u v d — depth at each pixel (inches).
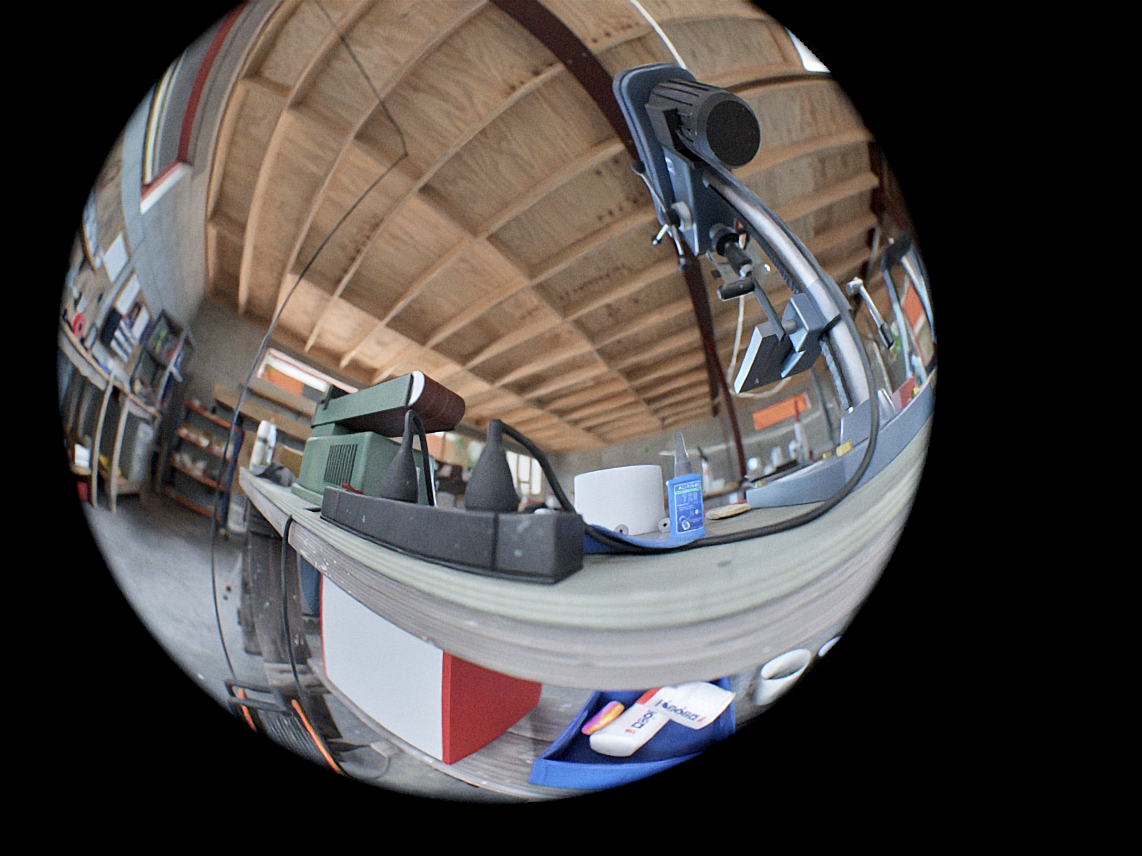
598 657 2.67
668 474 202.79
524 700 10.24
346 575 6.74
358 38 25.75
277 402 111.82
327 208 71.56
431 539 6.20
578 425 214.52
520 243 85.49
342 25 18.66
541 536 4.90
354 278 100.09
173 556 16.73
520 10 20.90
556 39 26.90
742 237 60.35
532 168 62.85
